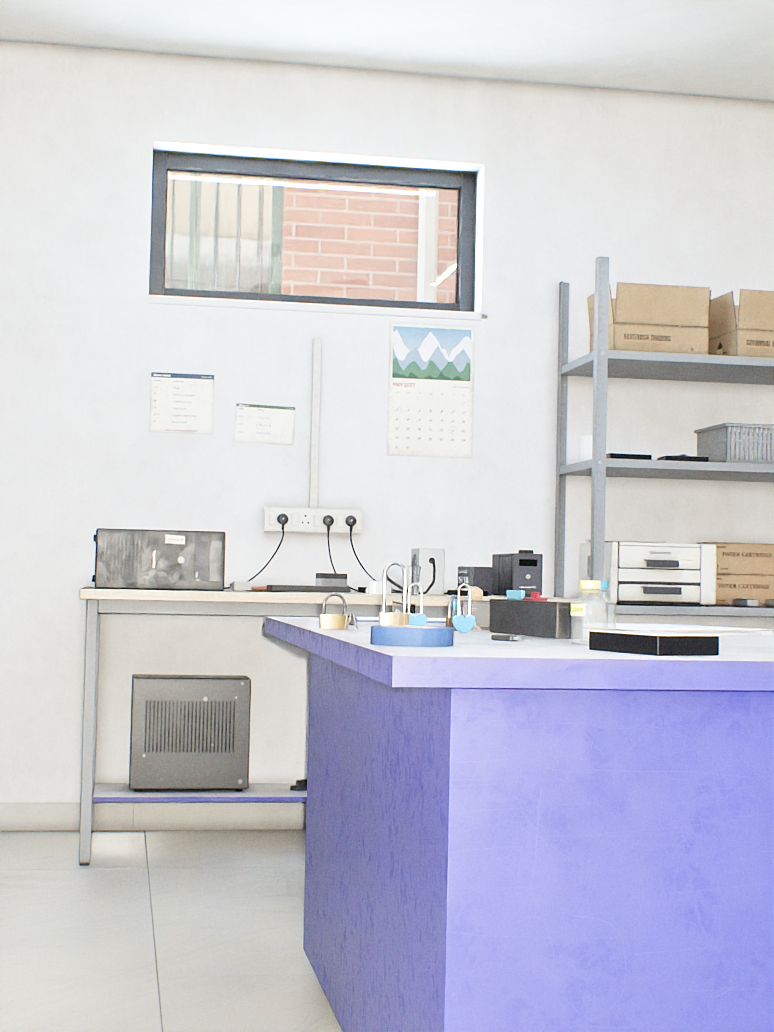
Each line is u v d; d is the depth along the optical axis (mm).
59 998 3044
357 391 5231
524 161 5364
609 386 5386
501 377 5320
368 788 2469
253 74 5211
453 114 5326
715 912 1925
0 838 4838
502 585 5063
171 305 5134
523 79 5342
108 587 4495
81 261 5088
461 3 4650
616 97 5431
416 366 5269
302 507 5150
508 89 5363
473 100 5340
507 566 5005
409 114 5299
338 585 4974
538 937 1884
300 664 5163
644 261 5426
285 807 5133
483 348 5313
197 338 5145
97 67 5121
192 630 5106
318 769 3086
